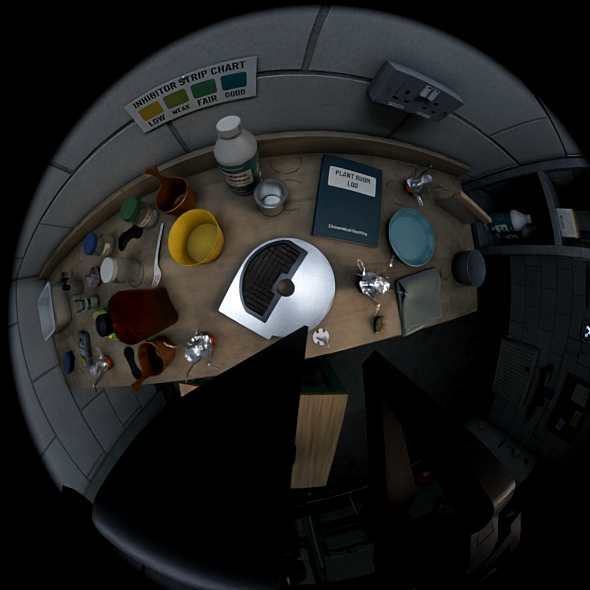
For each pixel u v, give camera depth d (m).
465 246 0.479
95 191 0.145
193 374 0.392
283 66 0.096
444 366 1.731
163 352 0.313
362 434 1.673
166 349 0.329
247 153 0.208
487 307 1.753
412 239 0.433
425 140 0.293
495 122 0.122
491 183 0.381
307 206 0.376
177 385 1.235
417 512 1.320
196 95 0.101
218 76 0.081
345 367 1.479
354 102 0.194
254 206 0.354
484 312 1.752
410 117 0.218
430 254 0.432
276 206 0.303
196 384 0.435
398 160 0.388
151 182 0.246
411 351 1.587
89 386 0.306
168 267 0.337
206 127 0.189
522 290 1.355
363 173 0.367
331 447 0.549
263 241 0.374
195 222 0.314
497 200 0.535
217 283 0.370
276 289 0.385
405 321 0.467
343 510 1.635
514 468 0.898
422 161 0.376
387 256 0.433
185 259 0.316
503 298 1.667
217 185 0.325
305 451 0.532
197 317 0.373
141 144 0.136
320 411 0.510
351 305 0.437
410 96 0.134
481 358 1.894
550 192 0.162
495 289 1.747
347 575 0.664
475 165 0.346
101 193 0.168
